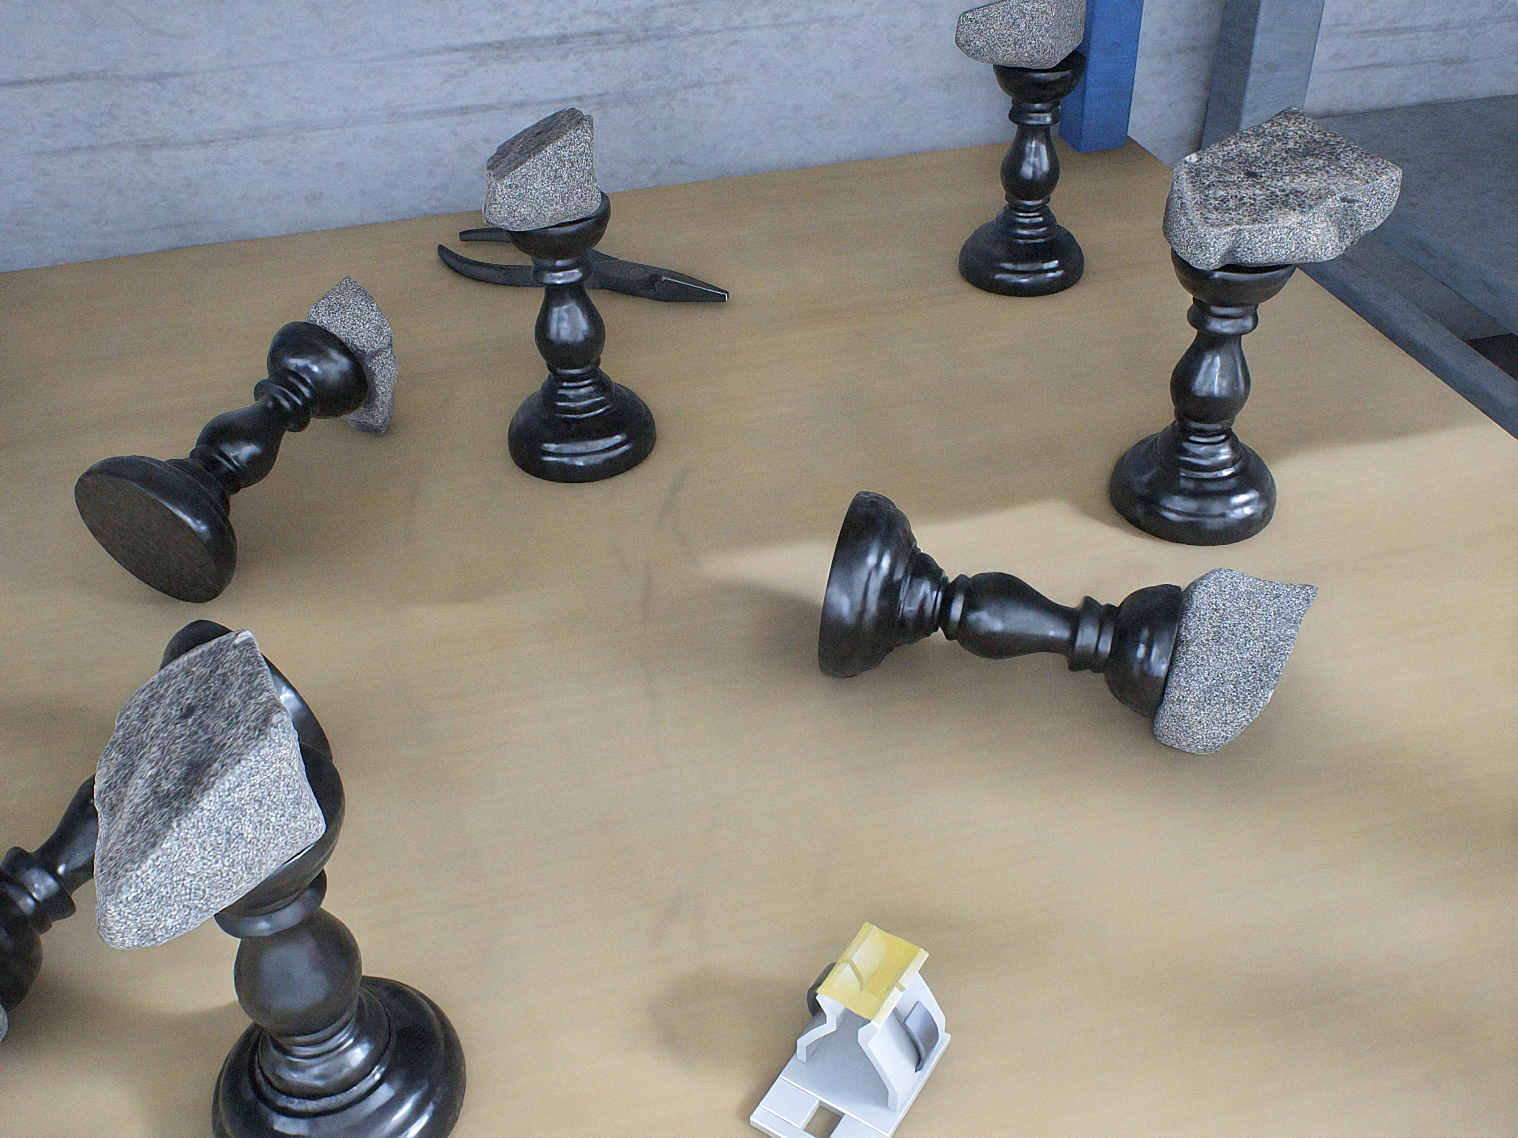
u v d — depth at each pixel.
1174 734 0.417
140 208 0.761
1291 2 0.770
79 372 0.639
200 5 0.709
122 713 0.280
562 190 0.479
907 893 0.388
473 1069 0.349
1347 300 0.755
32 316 0.685
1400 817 0.404
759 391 0.605
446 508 0.543
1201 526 0.503
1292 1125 0.330
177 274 0.717
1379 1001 0.356
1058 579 0.496
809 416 0.587
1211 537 0.504
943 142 0.851
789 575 0.503
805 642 0.473
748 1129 0.334
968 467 0.553
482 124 0.778
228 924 0.290
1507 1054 0.343
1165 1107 0.335
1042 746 0.431
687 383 0.612
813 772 0.426
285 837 0.255
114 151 0.740
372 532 0.532
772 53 0.794
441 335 0.655
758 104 0.809
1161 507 0.507
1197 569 0.497
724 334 0.646
